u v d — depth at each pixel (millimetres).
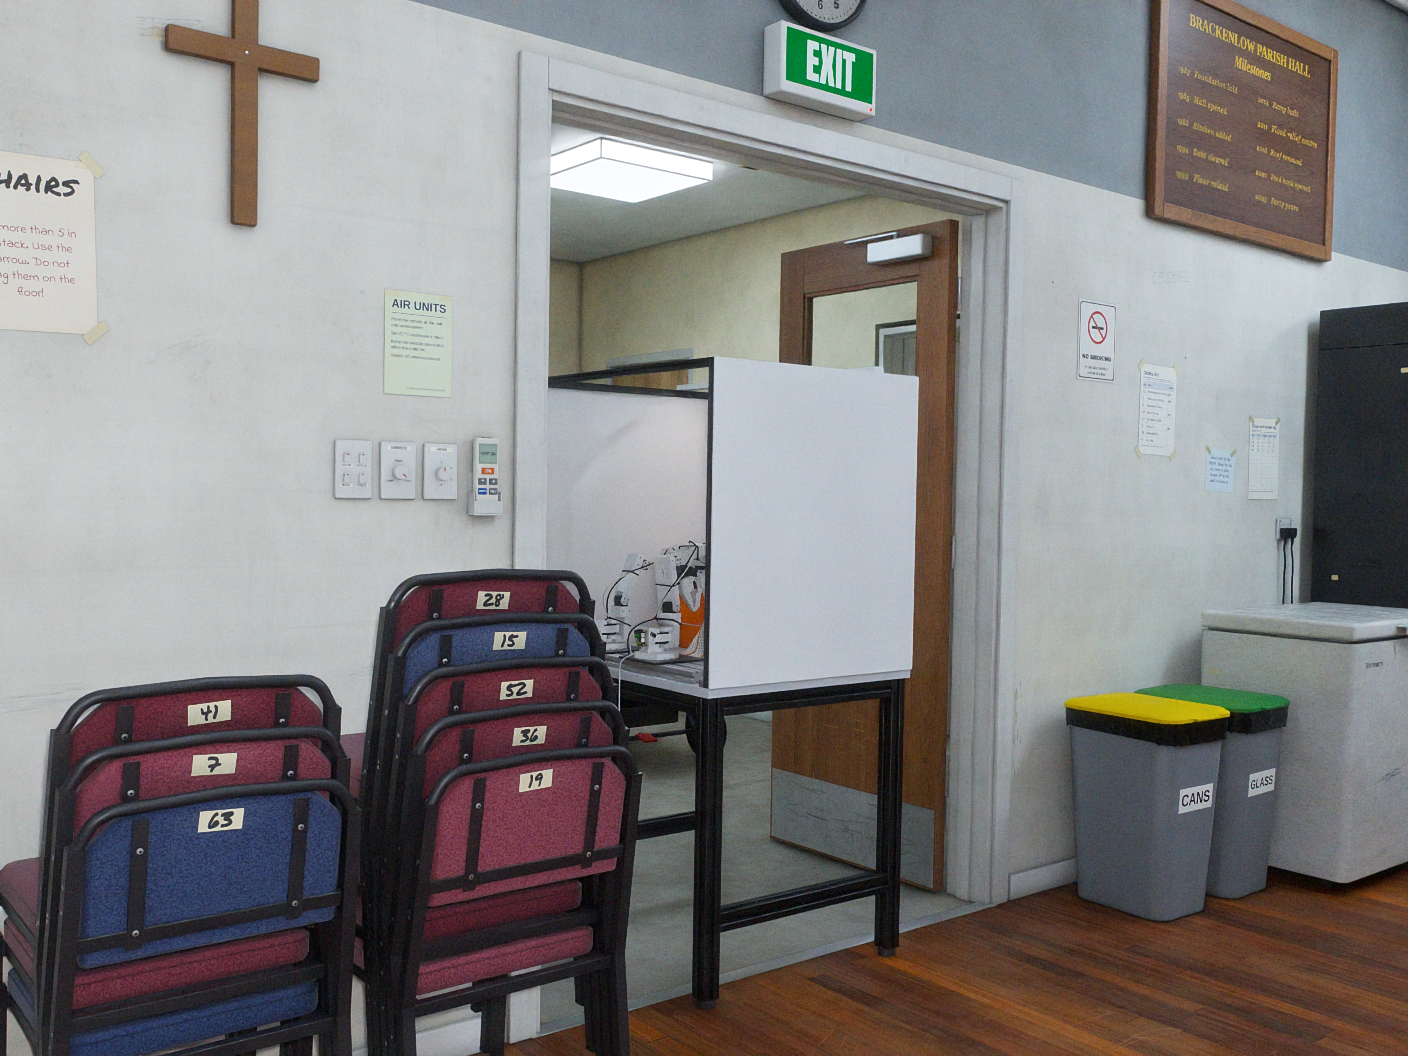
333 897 1918
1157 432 4315
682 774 5581
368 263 2572
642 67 2966
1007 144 3781
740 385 3002
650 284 7753
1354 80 5077
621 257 7990
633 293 7892
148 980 1864
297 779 1898
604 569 3810
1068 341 3997
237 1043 1878
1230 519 4625
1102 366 4108
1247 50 4538
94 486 2272
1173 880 3719
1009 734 3863
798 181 6089
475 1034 2772
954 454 6520
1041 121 3875
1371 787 4068
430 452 2661
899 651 3359
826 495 3181
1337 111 5001
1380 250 5267
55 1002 1694
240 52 2381
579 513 3750
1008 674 3850
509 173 2761
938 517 3915
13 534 2195
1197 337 4448
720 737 3025
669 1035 2886
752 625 3051
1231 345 4586
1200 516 4502
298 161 2477
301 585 2511
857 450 3240
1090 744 3866
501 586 2183
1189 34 4309
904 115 3508
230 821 1795
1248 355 4660
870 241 4129
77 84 2231
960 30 3635
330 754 1971
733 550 3007
